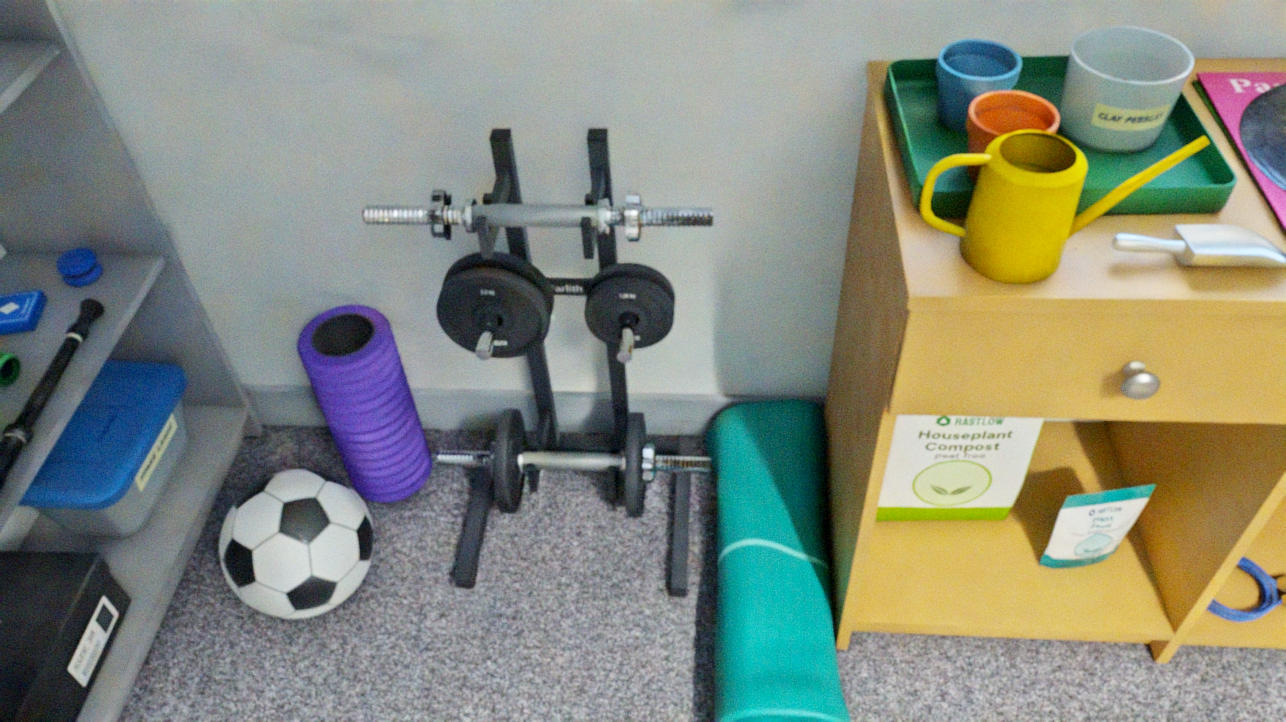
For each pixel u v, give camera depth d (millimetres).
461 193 1409
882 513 1473
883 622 1373
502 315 1375
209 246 1515
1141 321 922
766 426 1579
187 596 1555
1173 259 921
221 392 1691
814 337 1561
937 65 1048
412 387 1716
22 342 1349
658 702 1398
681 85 1261
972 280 914
